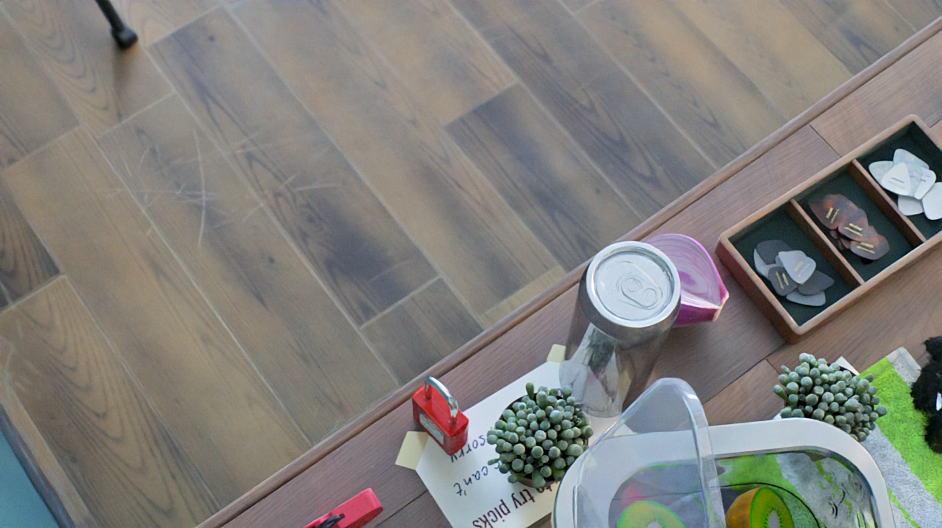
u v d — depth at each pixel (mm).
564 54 2247
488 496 936
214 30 2255
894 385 975
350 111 2188
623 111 2199
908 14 2300
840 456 813
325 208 2108
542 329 995
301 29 2259
